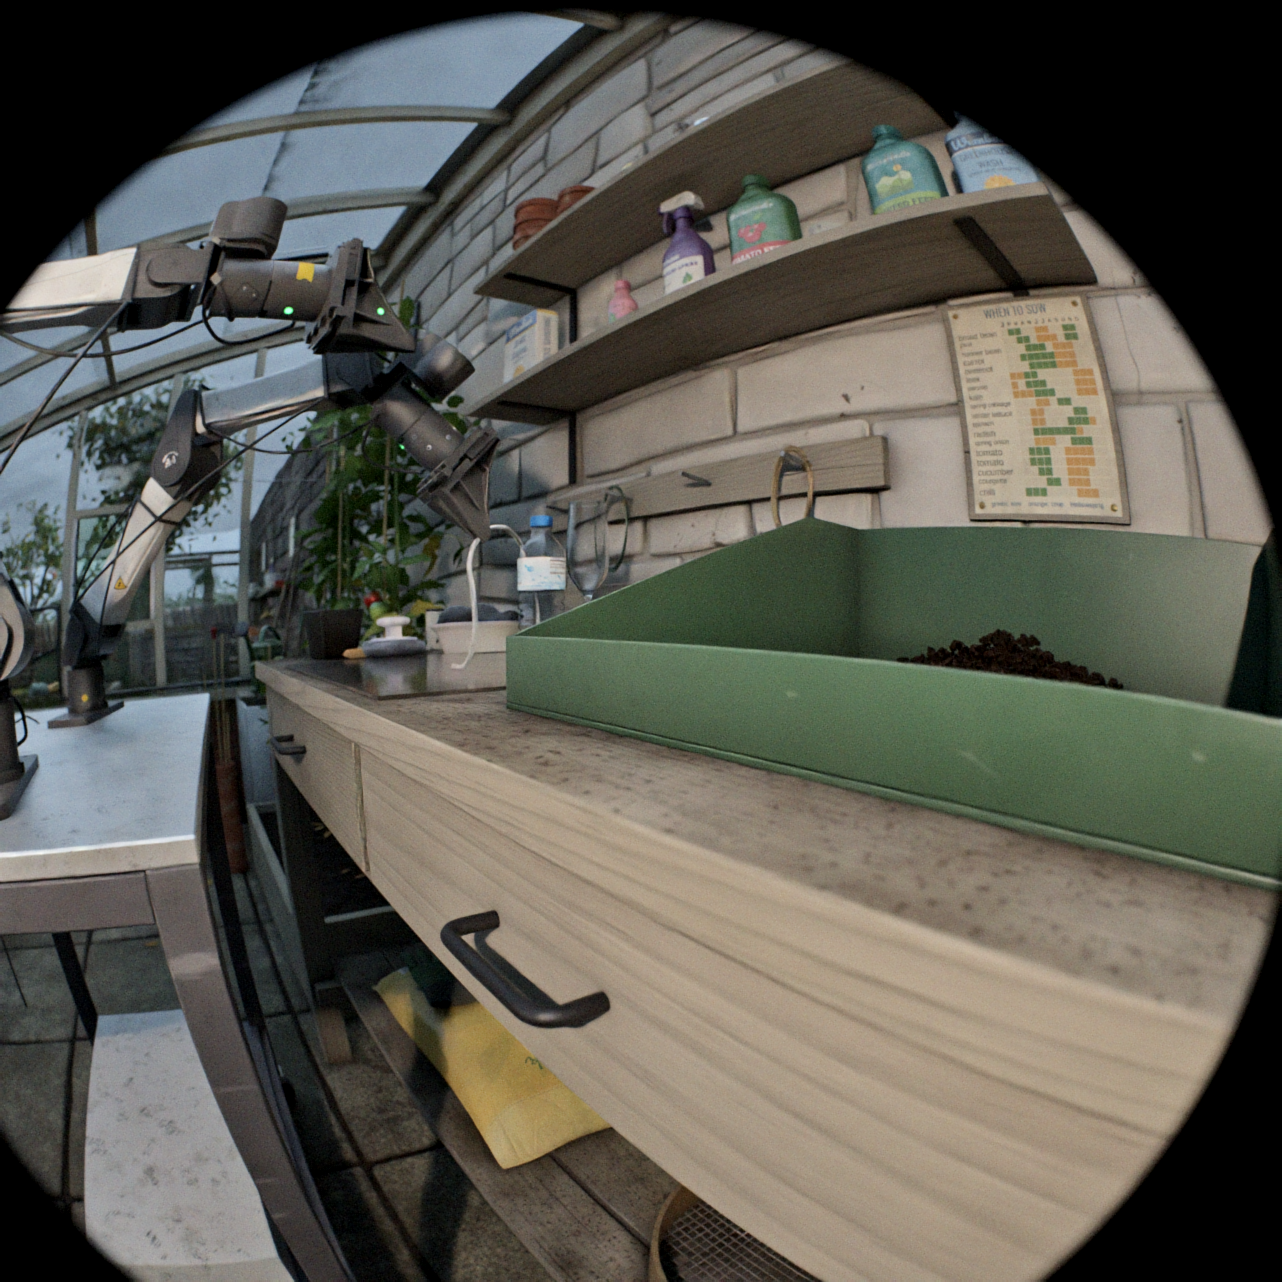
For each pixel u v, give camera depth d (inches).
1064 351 18.92
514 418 52.08
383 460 63.30
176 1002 52.87
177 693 104.33
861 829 7.67
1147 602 15.96
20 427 72.97
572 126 45.87
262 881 80.94
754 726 11.00
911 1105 5.63
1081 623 18.55
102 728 24.13
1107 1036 3.28
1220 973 2.90
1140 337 15.43
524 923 12.66
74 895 9.95
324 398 24.48
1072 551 18.40
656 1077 9.50
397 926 57.78
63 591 86.85
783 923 6.26
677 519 43.04
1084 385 18.65
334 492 84.73
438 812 15.88
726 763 11.45
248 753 91.94
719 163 28.03
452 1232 31.28
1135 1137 3.21
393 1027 40.82
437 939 17.21
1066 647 19.24
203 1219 17.60
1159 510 17.38
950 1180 5.02
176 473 24.43
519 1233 23.50
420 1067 36.61
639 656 13.36
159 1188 18.43
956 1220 4.82
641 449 44.88
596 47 37.27
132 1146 20.45
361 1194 33.61
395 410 25.14
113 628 27.82
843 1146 6.39
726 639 22.64
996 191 13.47
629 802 9.11
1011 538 20.58
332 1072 47.17
